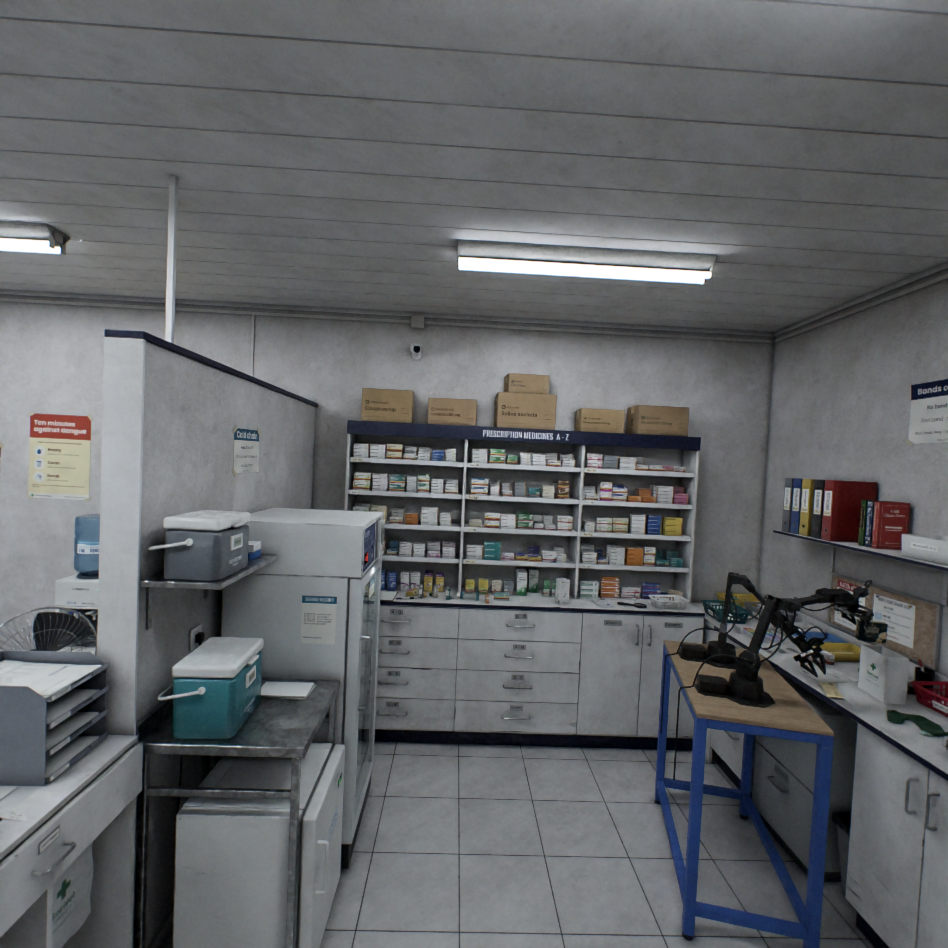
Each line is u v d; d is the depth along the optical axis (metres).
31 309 3.612
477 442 3.729
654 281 2.856
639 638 3.363
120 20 1.271
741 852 2.545
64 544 3.674
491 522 3.553
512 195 2.012
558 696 3.360
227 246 2.643
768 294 2.978
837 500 2.776
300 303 3.583
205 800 1.826
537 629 3.341
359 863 2.365
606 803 2.870
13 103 1.601
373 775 3.026
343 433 3.707
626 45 1.275
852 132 1.557
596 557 3.593
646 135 1.614
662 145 1.660
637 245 2.408
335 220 2.300
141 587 1.714
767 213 2.060
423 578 3.751
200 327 3.651
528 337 3.724
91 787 1.445
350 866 2.346
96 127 1.703
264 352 3.671
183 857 1.754
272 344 3.671
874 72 1.324
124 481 1.659
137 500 1.662
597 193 1.969
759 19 1.185
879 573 2.757
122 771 1.576
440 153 1.759
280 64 1.390
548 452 3.747
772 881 2.372
